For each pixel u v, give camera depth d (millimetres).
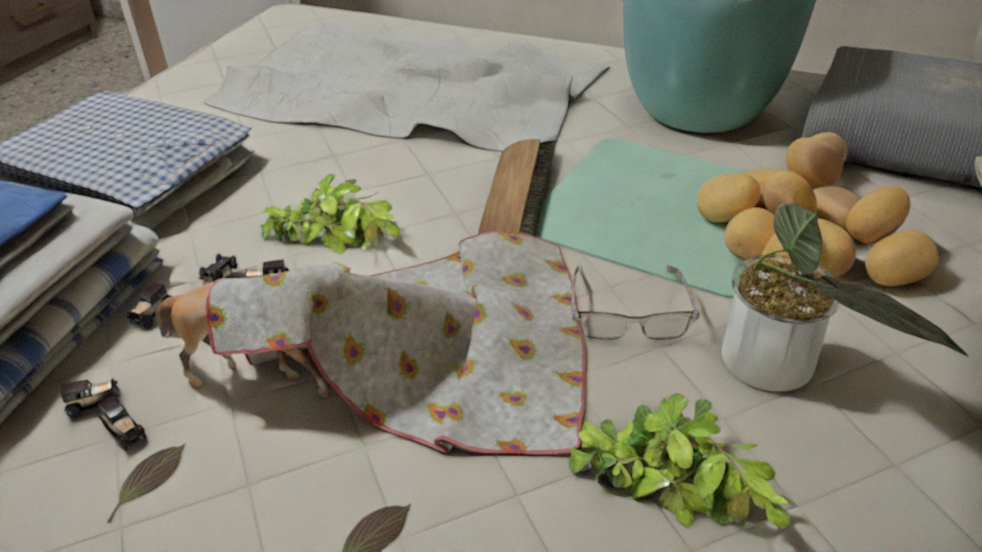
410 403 853
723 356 894
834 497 756
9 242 890
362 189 1197
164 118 1241
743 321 835
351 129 1344
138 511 763
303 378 894
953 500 750
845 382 869
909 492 758
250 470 797
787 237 820
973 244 1055
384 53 1545
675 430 760
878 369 883
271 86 1451
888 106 1175
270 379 894
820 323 808
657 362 900
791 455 795
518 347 895
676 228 1093
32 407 870
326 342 815
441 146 1292
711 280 1004
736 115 1251
